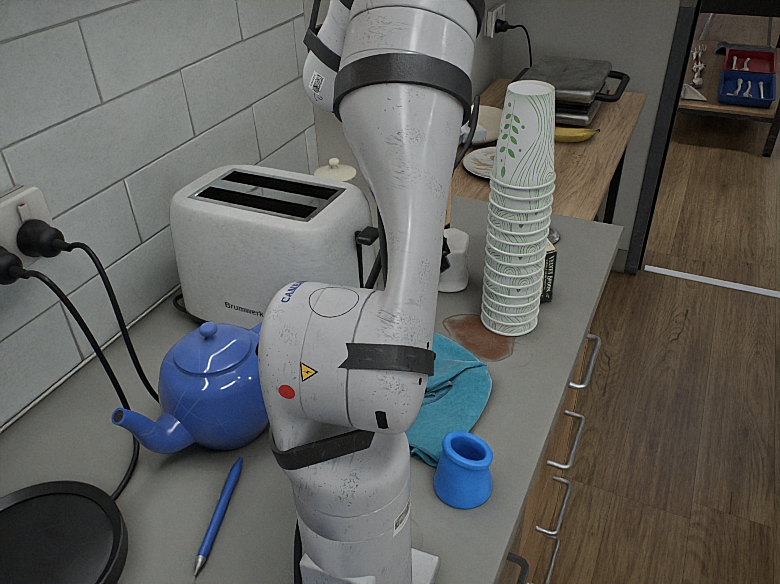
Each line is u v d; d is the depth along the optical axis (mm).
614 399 2058
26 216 735
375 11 434
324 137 1362
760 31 5288
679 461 1855
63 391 864
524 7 2250
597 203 1553
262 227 810
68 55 780
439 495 704
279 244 808
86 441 791
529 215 812
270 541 672
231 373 714
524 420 793
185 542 675
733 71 3706
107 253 904
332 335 401
